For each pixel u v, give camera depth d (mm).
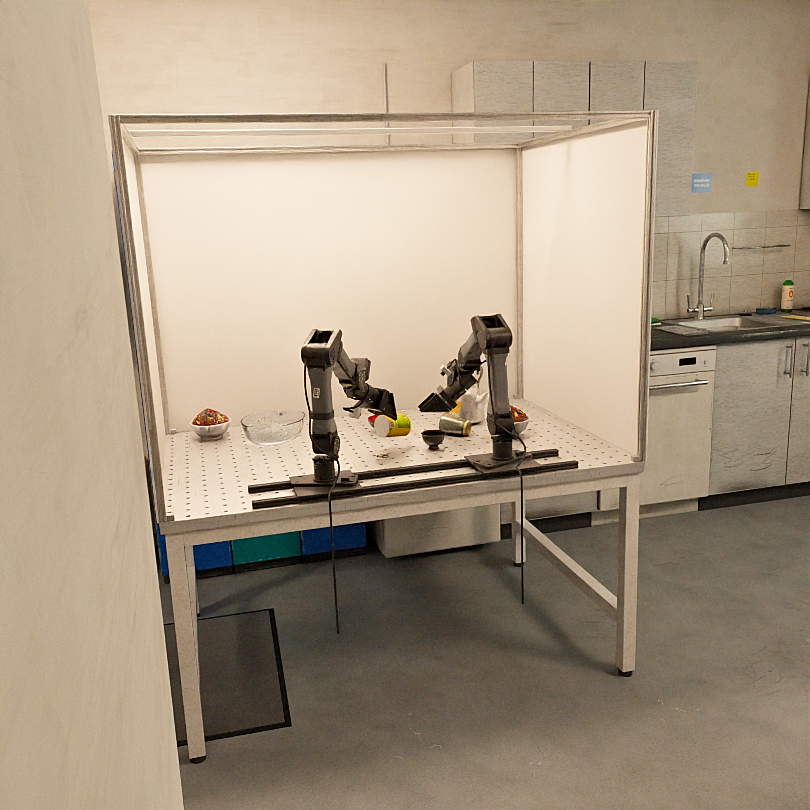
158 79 3531
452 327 3298
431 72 3829
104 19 3431
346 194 3073
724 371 3916
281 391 3169
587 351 2831
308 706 2612
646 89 3770
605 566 3535
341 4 3661
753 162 4375
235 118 2011
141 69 3506
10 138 387
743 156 4352
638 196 2426
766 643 2881
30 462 355
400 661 2850
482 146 3152
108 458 644
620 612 2669
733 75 4237
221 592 3433
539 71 3619
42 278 431
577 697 2604
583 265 2799
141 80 3515
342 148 3019
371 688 2696
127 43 3472
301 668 2831
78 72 726
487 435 2889
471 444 2785
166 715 984
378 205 3114
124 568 680
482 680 2716
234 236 2999
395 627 3084
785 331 3916
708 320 4334
